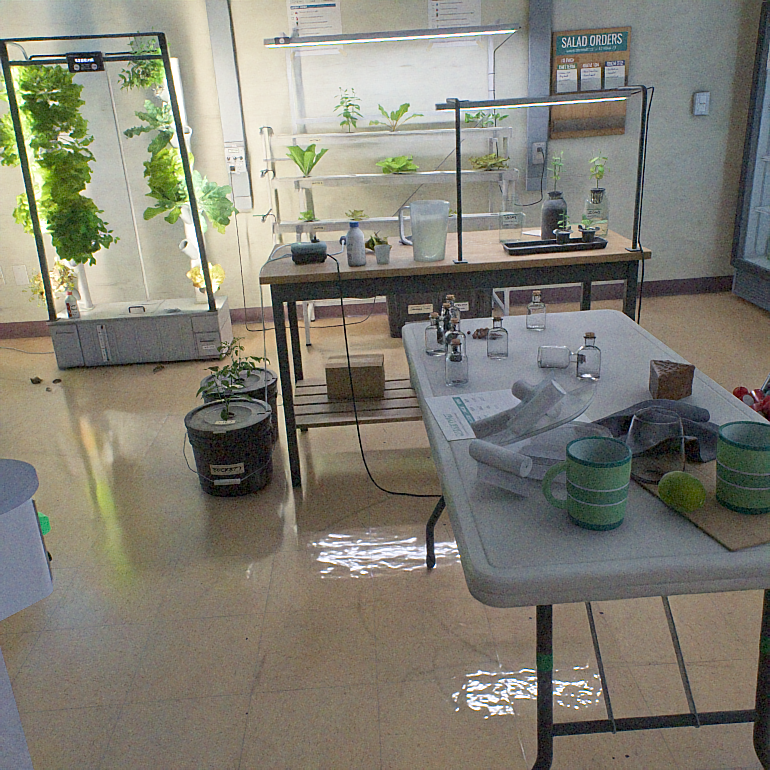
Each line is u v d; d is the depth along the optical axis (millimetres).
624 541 1056
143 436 3350
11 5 4293
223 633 2074
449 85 4521
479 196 4755
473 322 2090
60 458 3187
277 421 3218
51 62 3742
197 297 4373
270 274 2537
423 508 2631
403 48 4441
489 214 4288
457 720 1743
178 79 3976
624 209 4820
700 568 998
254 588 2255
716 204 4833
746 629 1978
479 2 4372
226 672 1932
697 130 4670
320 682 1879
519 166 4700
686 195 4805
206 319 4206
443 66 4483
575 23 4432
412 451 3054
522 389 1270
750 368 3701
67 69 3912
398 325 4457
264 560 2389
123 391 3901
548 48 4431
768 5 4234
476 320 2108
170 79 3783
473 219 4248
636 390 1565
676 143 4691
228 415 2814
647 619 2031
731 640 1942
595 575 994
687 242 4911
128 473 3018
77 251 4074
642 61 4519
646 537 1063
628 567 1000
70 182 3972
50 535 2611
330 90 4504
